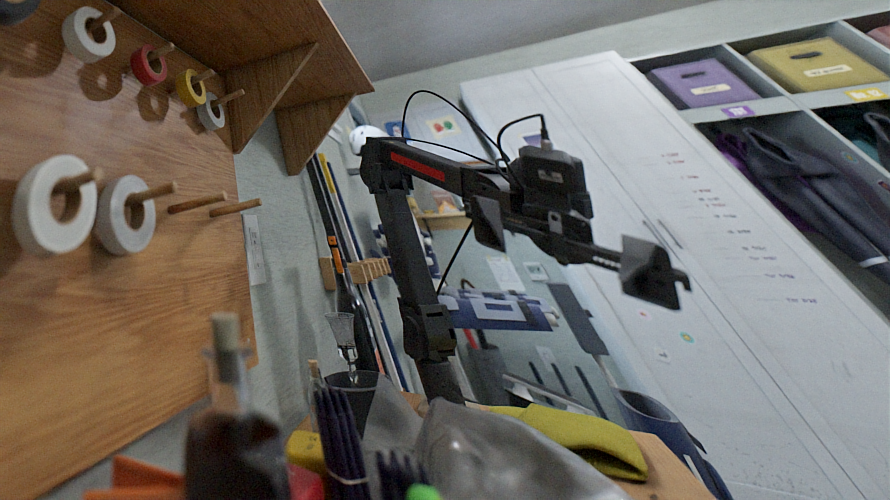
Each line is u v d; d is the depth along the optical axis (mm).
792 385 1456
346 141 1943
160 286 419
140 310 383
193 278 472
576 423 502
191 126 620
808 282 1541
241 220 674
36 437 263
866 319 1433
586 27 2680
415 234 678
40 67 400
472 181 538
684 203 1828
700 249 1736
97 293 349
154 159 501
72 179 302
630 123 2071
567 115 2243
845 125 1844
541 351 2140
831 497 1323
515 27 2656
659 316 1715
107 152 433
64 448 275
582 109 2219
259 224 728
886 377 1364
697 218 1783
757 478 1414
